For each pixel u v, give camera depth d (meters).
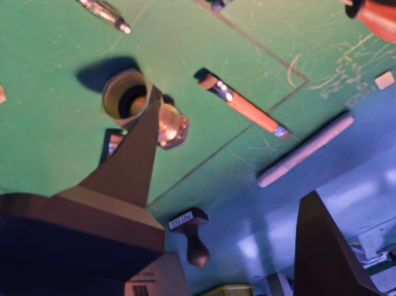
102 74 0.257
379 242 1.100
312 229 0.189
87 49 0.237
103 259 0.080
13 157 0.302
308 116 0.385
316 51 0.304
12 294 0.073
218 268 0.798
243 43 0.272
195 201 0.477
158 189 0.420
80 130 0.299
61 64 0.240
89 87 0.264
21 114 0.266
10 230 0.067
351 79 0.352
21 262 0.077
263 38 0.274
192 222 0.489
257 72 0.304
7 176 0.320
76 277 0.083
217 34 0.258
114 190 0.097
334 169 0.526
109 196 0.095
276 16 0.260
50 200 0.069
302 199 0.198
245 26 0.260
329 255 0.180
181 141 0.301
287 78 0.322
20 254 0.075
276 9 0.255
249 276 0.960
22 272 0.076
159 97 0.265
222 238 0.634
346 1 0.250
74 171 0.343
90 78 0.257
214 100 0.317
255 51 0.283
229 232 0.618
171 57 0.263
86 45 0.234
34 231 0.069
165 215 0.485
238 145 0.392
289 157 0.435
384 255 1.269
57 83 0.252
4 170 0.312
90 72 0.253
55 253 0.076
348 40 0.304
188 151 0.373
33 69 0.237
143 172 0.109
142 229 0.080
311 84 0.340
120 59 0.251
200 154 0.384
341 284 0.174
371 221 0.855
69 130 0.295
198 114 0.327
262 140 0.398
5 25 0.208
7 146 0.289
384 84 0.376
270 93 0.333
